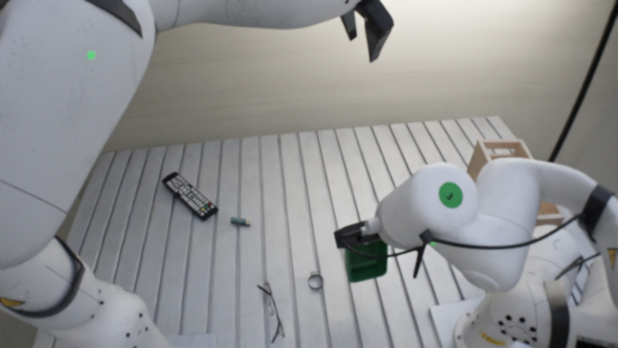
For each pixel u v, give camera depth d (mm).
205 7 280
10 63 144
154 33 201
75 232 883
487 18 1066
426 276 776
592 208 298
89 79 173
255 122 1272
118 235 875
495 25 1084
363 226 482
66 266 315
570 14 1057
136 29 182
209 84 1153
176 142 1296
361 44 1106
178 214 921
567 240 430
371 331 682
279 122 1281
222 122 1258
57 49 155
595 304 337
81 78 169
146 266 808
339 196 945
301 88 1196
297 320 719
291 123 1289
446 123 1155
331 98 1233
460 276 756
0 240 170
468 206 329
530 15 1061
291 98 1219
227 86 1165
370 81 1200
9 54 143
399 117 1313
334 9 335
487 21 1074
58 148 177
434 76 1205
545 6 1038
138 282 776
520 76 1226
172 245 850
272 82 1171
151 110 1194
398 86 1222
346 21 598
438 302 717
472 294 722
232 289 762
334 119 1294
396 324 688
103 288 419
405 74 1192
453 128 1135
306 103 1238
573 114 769
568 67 1208
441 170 339
